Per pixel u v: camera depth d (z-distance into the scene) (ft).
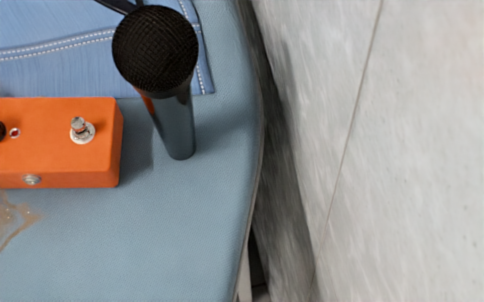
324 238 1.676
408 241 0.955
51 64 1.841
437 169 0.774
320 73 1.287
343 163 1.264
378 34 0.879
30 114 1.659
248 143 1.748
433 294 0.895
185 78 1.326
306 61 1.397
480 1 0.578
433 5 0.680
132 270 1.615
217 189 1.693
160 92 1.354
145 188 1.699
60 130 1.641
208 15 1.903
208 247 1.634
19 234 1.658
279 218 2.644
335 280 1.653
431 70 0.725
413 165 0.857
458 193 0.727
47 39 1.877
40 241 1.649
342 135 1.220
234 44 1.863
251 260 4.444
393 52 0.836
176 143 1.619
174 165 1.722
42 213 1.678
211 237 1.644
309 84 1.420
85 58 1.846
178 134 1.572
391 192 0.985
